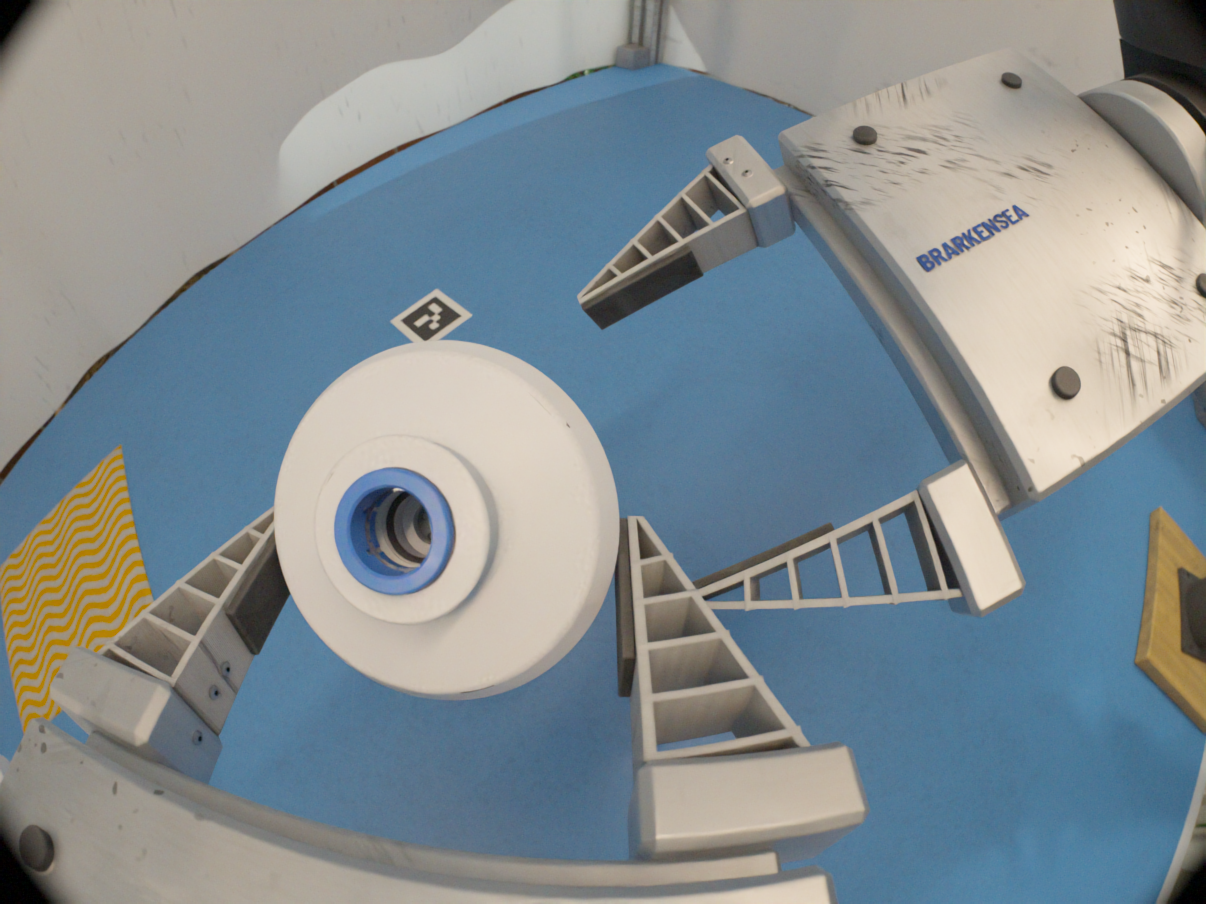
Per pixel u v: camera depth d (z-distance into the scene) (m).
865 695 0.235
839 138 0.101
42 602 0.212
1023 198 0.078
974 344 0.077
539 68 0.587
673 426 0.320
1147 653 0.217
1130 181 0.065
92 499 0.262
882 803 0.202
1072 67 0.320
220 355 0.340
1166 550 0.260
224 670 0.064
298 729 0.211
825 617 0.259
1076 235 0.071
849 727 0.227
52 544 0.237
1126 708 0.210
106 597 0.227
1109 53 0.268
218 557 0.076
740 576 0.094
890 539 0.284
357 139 0.466
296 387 0.325
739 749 0.056
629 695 0.075
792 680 0.241
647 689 0.063
